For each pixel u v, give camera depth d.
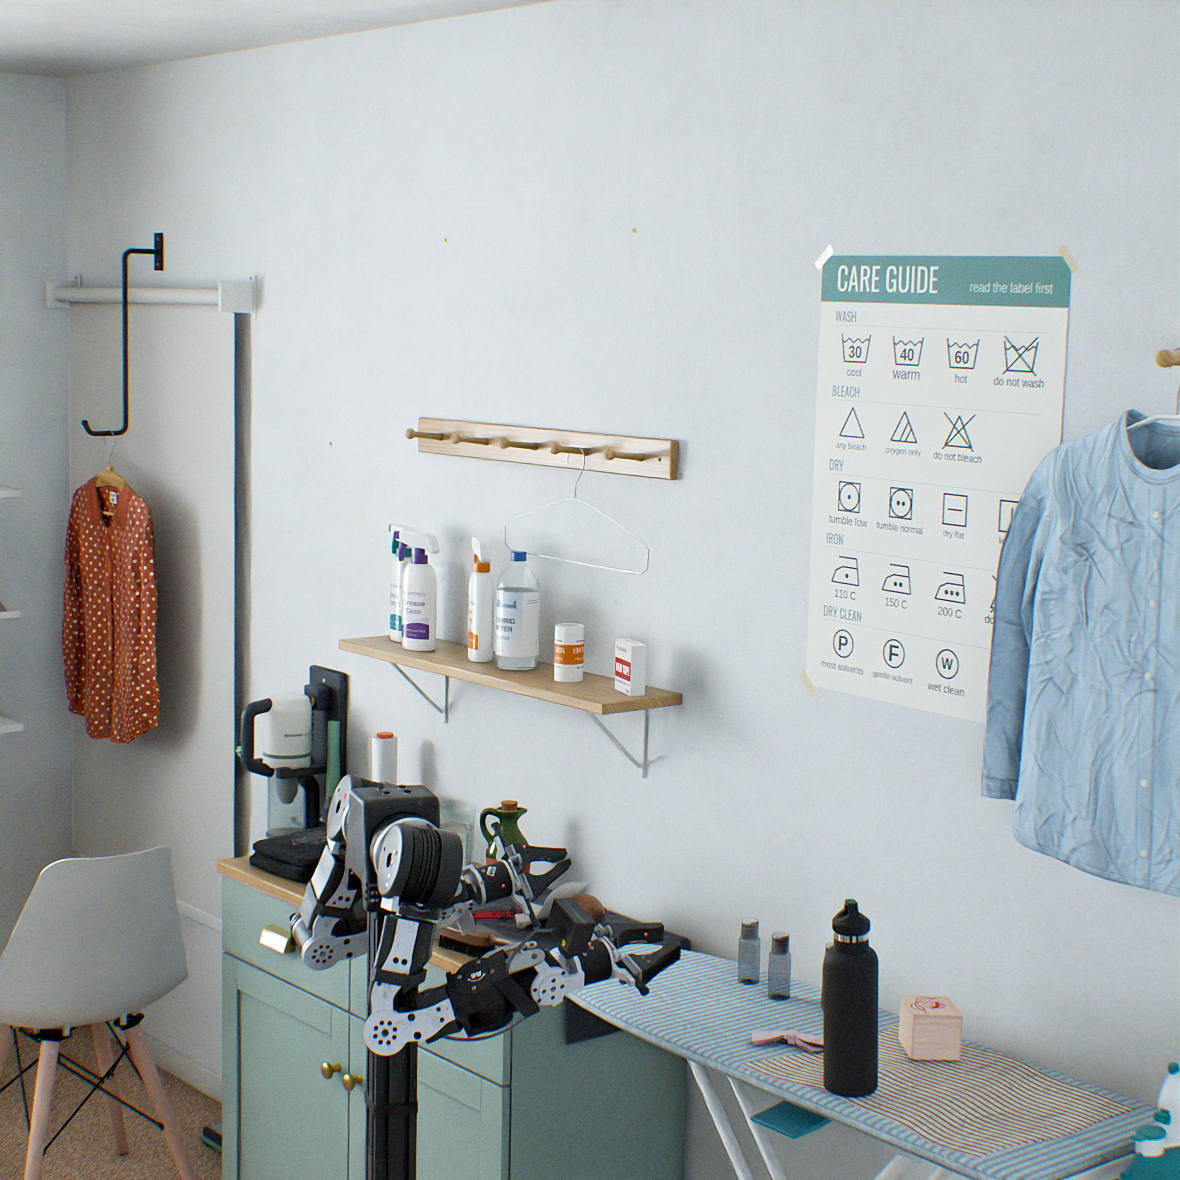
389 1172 3.060
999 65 3.166
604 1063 3.709
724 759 3.728
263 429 4.868
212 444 4.984
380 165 4.438
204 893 5.146
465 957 3.666
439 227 4.290
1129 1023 3.089
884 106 3.347
